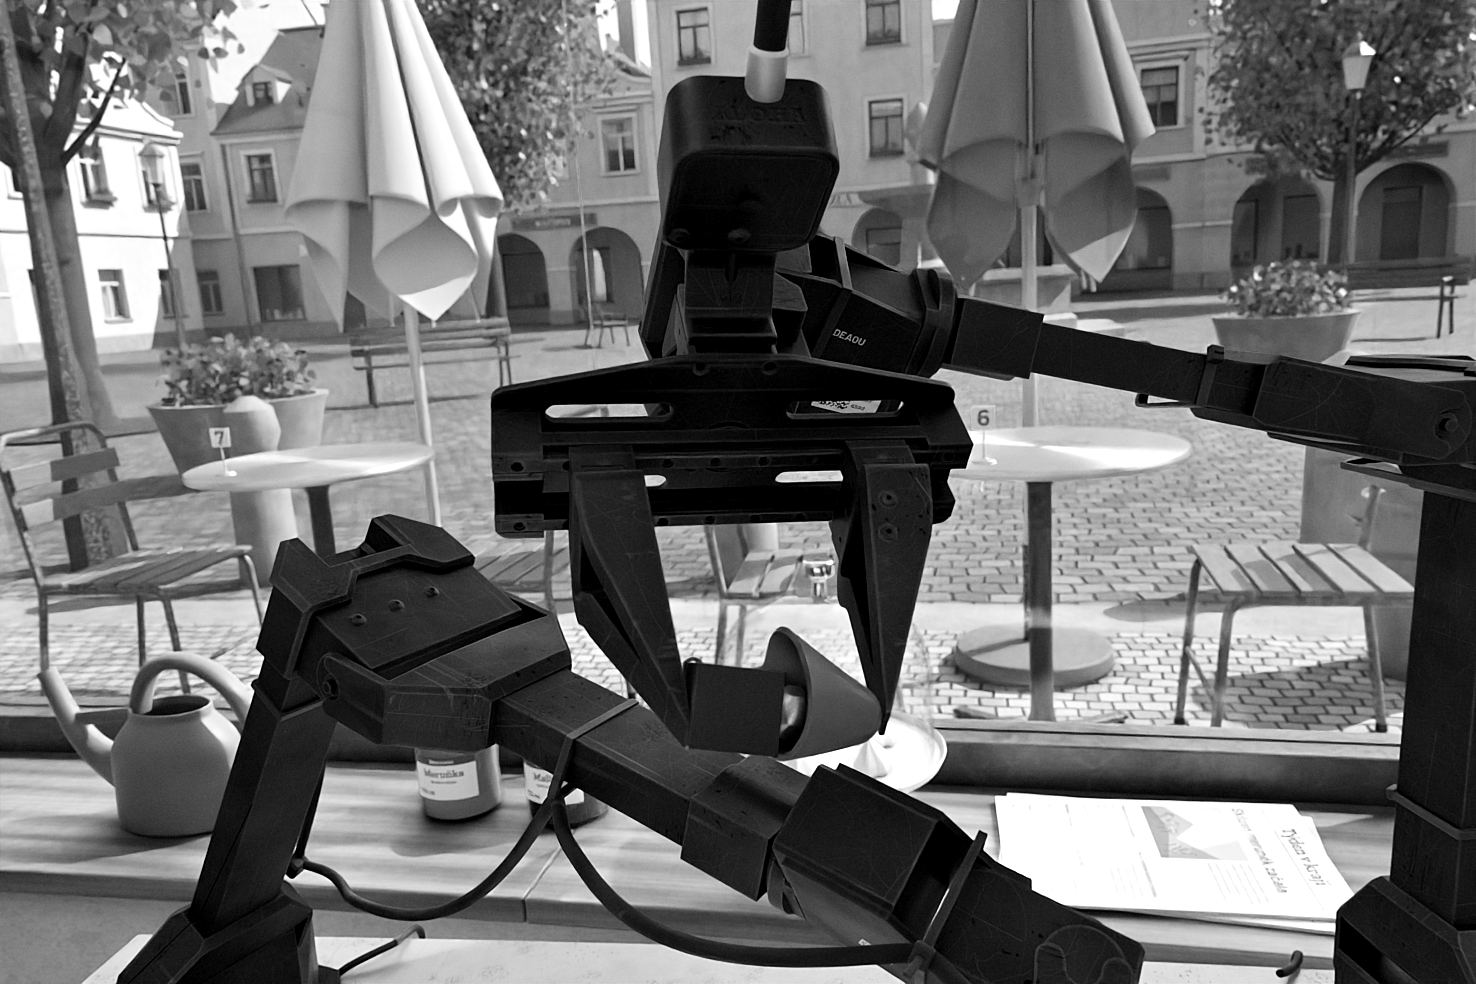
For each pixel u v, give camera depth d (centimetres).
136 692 129.5
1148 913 101.2
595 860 116.2
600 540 30.5
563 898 109.4
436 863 117.8
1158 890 103.5
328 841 124.2
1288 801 120.3
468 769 125.1
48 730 155.3
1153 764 123.0
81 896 125.7
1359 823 115.0
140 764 126.2
